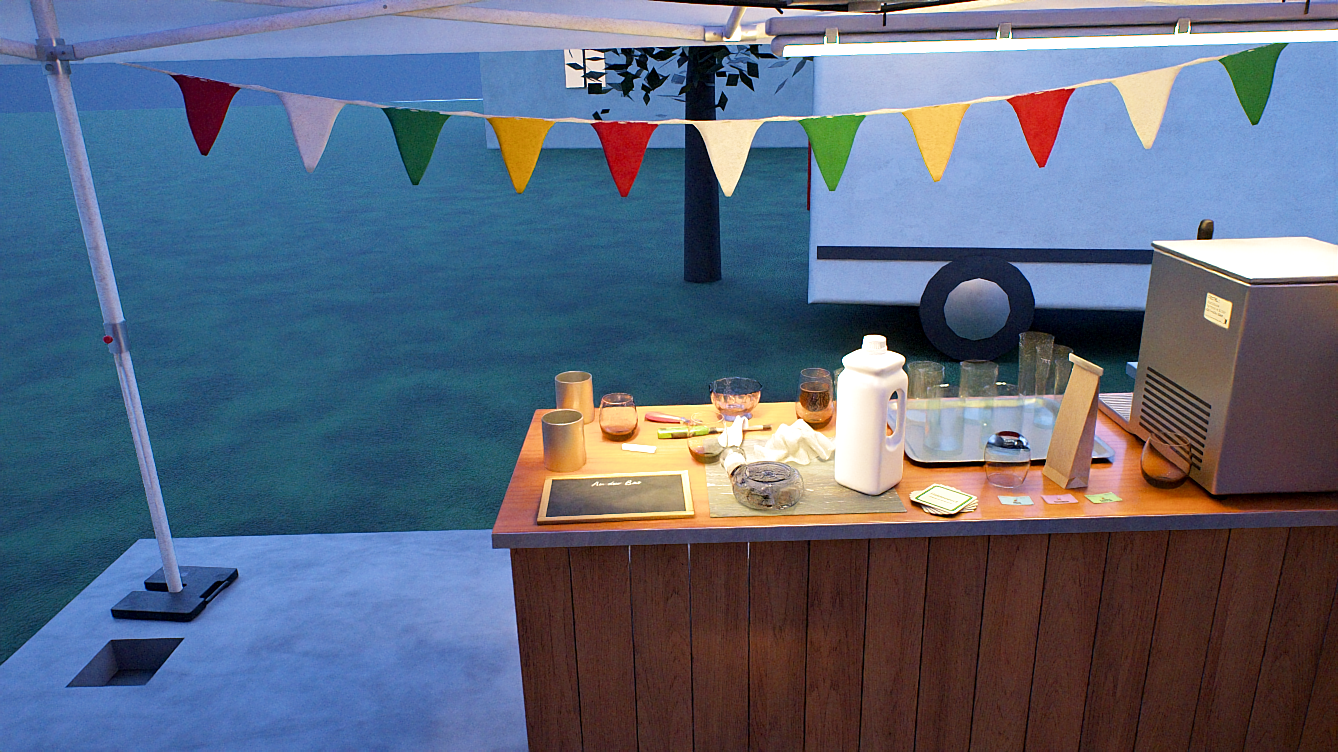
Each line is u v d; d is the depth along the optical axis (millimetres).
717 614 1848
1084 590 1837
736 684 1902
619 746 1950
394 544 3642
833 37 1753
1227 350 1693
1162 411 1923
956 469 1935
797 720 1933
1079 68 4984
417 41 2754
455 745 2552
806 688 1907
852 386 1780
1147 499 1783
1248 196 5019
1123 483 1851
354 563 3510
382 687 2800
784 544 1798
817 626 1858
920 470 1935
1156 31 1760
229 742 2588
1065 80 5016
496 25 2749
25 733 2647
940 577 1824
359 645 3008
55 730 2656
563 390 2201
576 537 1731
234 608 3237
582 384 2199
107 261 2917
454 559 3518
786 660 1885
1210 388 1749
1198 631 1869
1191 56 4860
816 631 1862
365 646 3002
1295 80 4801
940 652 1881
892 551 1804
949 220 5373
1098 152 5098
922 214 5393
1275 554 1813
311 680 2842
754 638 1867
